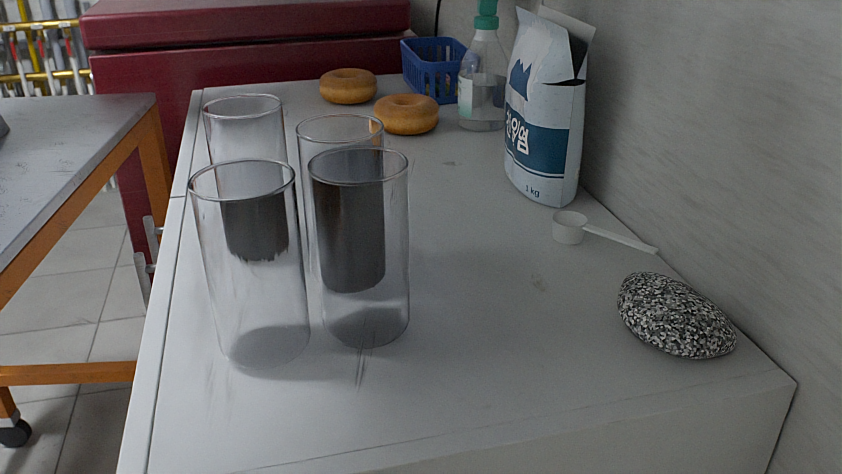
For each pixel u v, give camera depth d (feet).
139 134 3.306
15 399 5.007
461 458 1.378
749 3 1.573
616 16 2.171
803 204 1.486
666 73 1.940
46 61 7.482
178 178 2.634
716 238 1.807
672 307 1.610
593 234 2.200
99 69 3.793
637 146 2.145
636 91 2.111
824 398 1.487
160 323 1.778
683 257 1.969
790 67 1.473
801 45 1.434
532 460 1.436
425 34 4.644
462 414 1.468
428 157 2.801
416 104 2.996
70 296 6.261
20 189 2.446
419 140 2.980
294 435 1.413
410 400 1.508
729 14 1.646
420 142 2.958
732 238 1.741
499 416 1.462
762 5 1.532
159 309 1.836
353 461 1.350
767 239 1.613
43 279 6.528
